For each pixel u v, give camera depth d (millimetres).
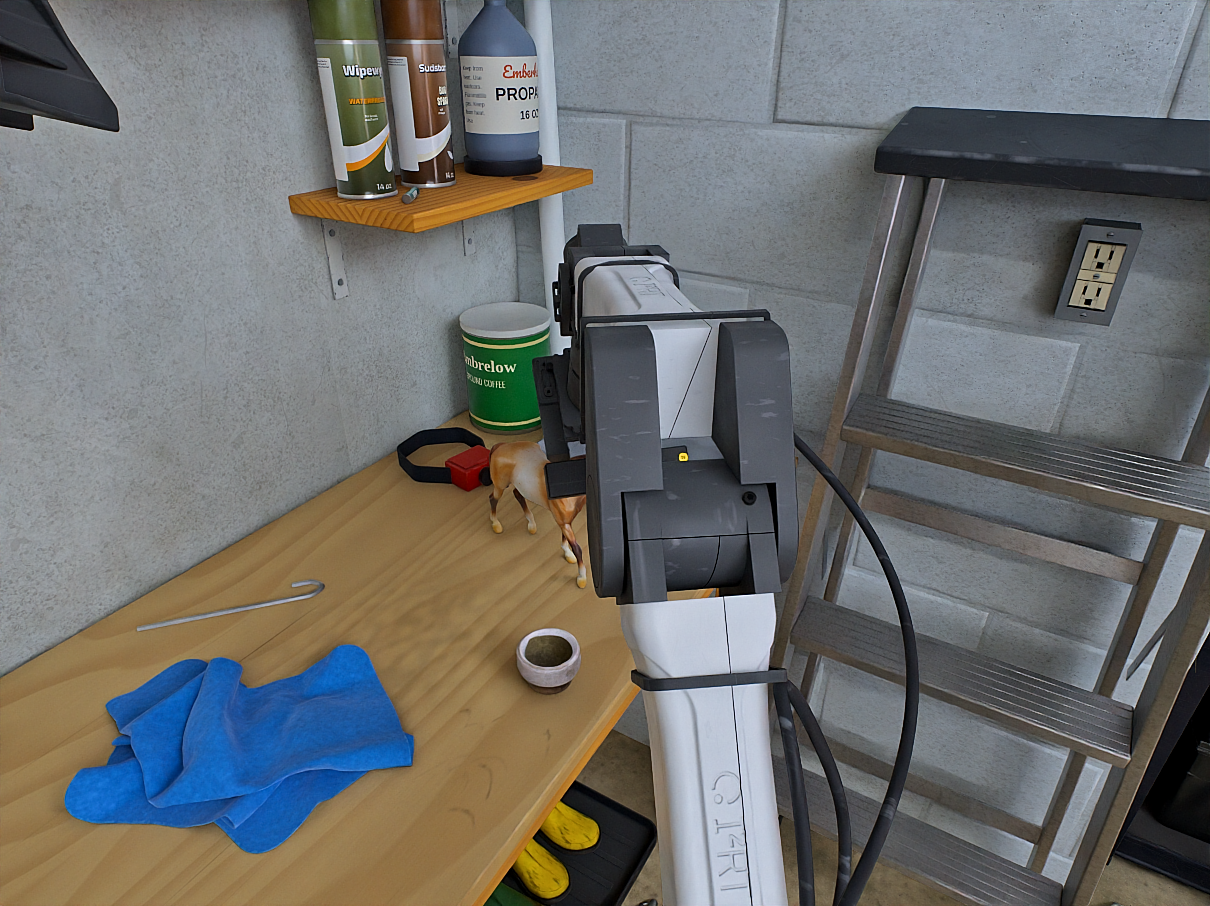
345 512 937
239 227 804
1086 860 932
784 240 994
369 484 995
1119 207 798
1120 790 874
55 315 675
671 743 320
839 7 850
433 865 541
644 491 336
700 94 970
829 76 885
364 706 657
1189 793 1295
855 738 1295
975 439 848
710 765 316
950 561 1067
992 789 1195
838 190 934
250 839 556
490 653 726
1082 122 755
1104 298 801
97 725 648
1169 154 671
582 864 1372
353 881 531
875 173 904
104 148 674
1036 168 699
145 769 584
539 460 807
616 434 328
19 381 664
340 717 640
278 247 851
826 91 893
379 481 1002
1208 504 741
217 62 739
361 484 995
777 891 311
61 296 675
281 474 938
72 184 659
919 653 981
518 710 665
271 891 524
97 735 639
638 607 329
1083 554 928
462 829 566
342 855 547
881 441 876
